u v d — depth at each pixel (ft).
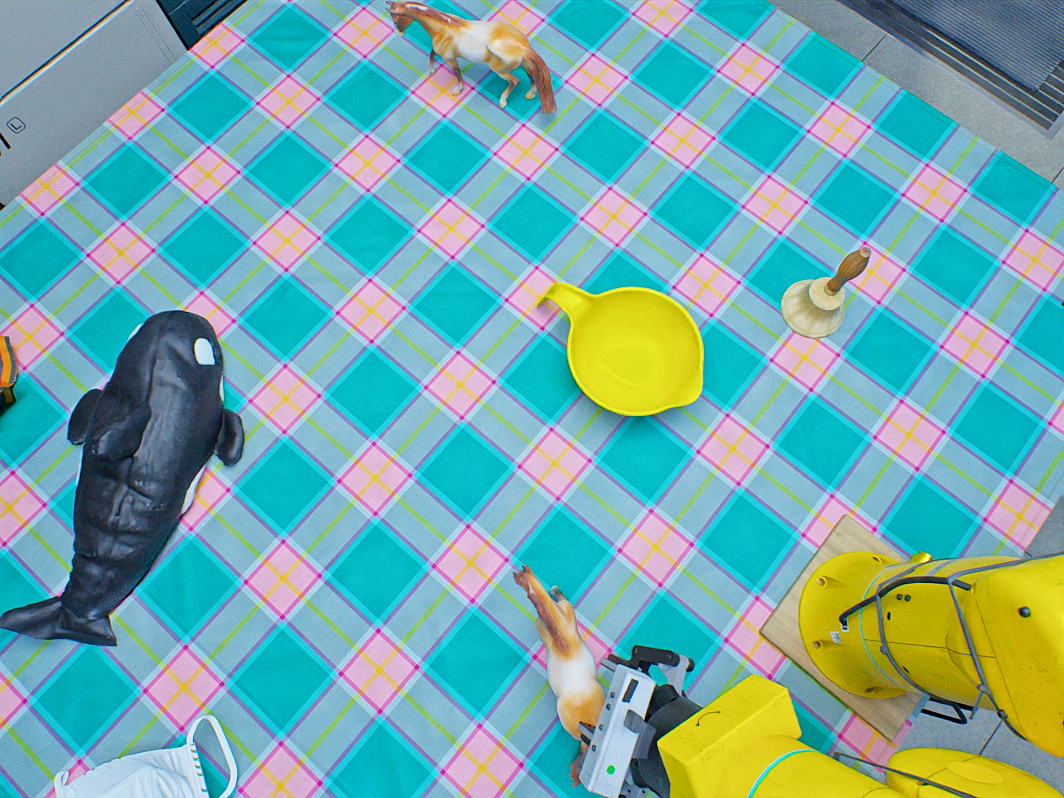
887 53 6.633
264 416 2.957
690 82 3.399
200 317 2.971
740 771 1.516
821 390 2.985
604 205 3.221
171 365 2.720
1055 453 2.912
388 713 2.649
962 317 3.073
